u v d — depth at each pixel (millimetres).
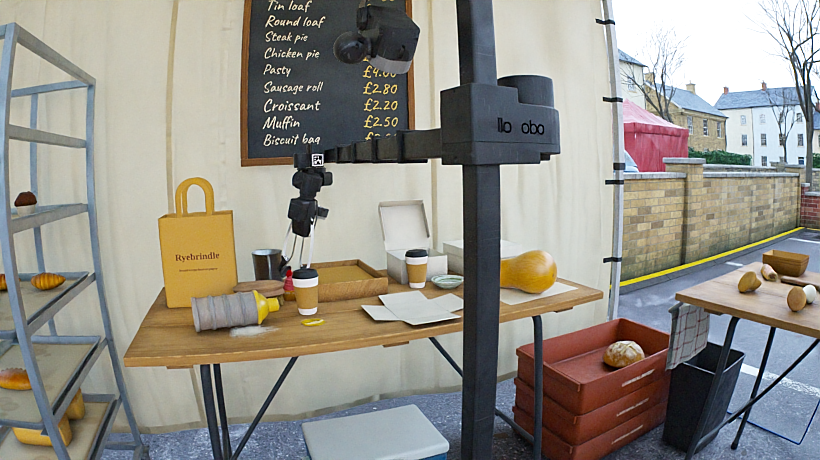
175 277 1074
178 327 931
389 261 1451
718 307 935
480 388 575
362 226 1631
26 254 1154
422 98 1666
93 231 1160
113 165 1266
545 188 1910
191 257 1088
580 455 1348
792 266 1041
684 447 1311
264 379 1531
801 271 1029
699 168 4128
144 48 1281
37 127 1143
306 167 1143
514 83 582
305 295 1049
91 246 1161
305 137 1465
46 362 950
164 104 1336
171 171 1365
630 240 3812
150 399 1346
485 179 552
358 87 1517
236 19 1393
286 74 1422
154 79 1311
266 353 840
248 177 1463
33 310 794
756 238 4986
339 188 1589
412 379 1754
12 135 633
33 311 787
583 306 2070
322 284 1167
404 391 1745
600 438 1379
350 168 1599
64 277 1029
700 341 1220
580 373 1637
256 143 1406
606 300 2106
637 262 3879
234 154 1442
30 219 727
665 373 1492
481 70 539
